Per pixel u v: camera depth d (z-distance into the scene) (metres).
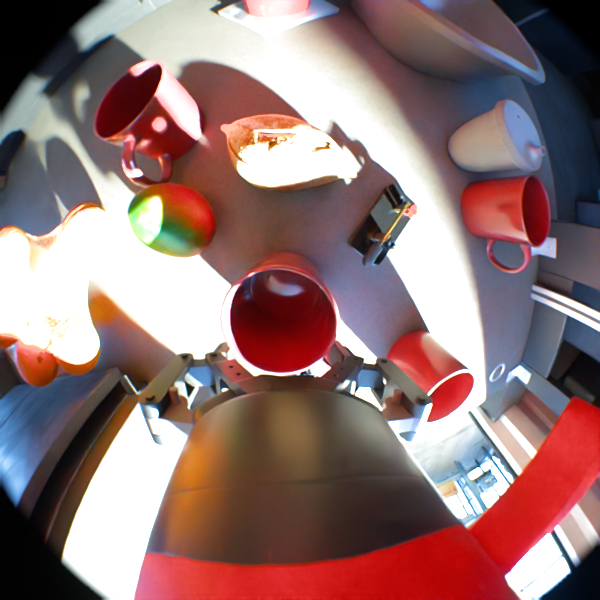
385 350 0.271
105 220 0.144
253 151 0.137
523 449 0.299
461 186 0.210
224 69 0.131
